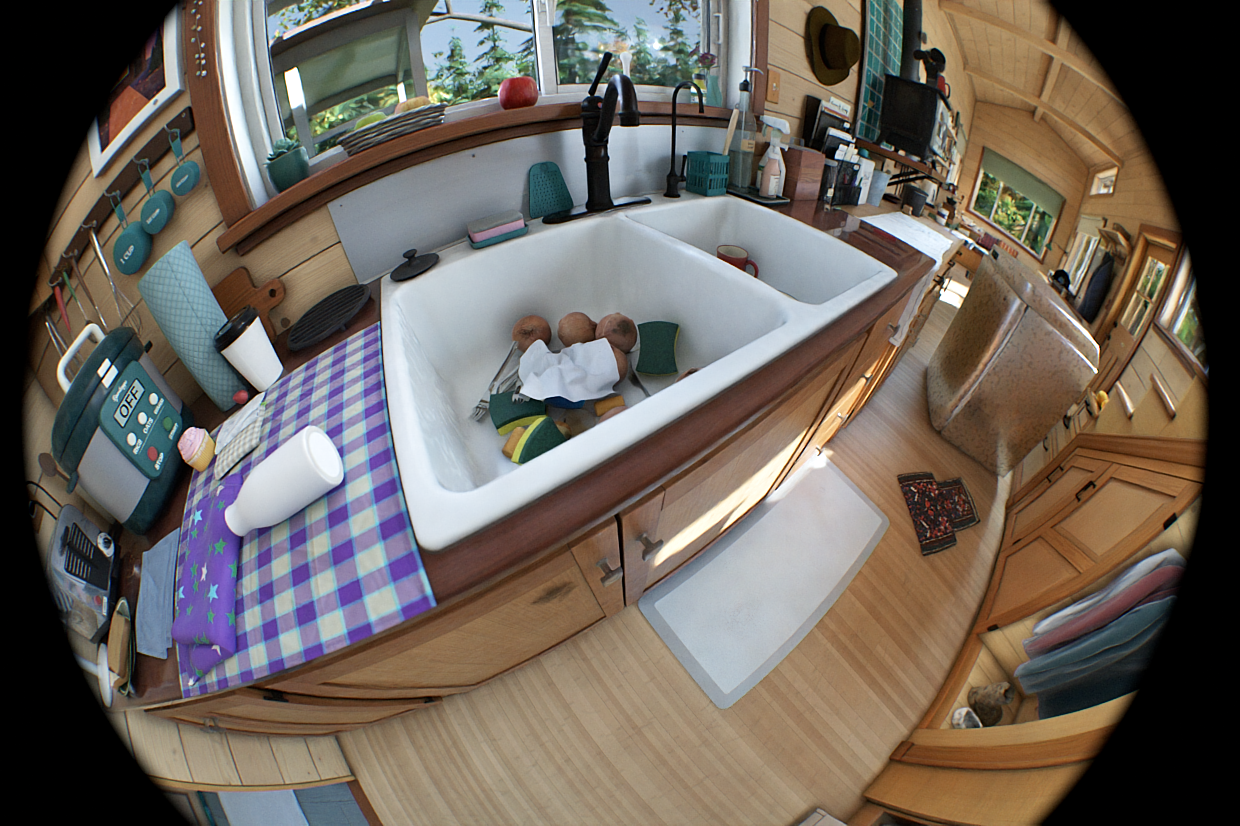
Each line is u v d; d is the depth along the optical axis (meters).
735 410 0.279
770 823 0.396
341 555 0.193
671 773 0.580
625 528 0.374
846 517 1.074
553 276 0.619
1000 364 0.841
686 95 0.682
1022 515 0.752
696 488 0.460
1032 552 0.542
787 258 0.675
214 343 0.260
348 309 0.421
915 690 0.579
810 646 0.799
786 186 0.790
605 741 0.664
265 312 0.384
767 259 0.723
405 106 0.347
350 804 0.329
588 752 0.639
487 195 0.561
